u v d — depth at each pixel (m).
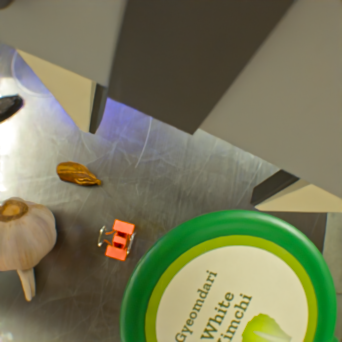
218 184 0.248
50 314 0.223
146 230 0.239
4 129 0.250
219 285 0.159
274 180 0.091
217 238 0.164
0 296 0.223
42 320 0.221
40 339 0.218
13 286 0.226
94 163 0.247
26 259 0.187
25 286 0.214
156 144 0.252
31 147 0.248
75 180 0.234
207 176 0.249
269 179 0.095
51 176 0.244
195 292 0.158
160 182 0.246
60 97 0.082
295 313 0.157
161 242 0.162
